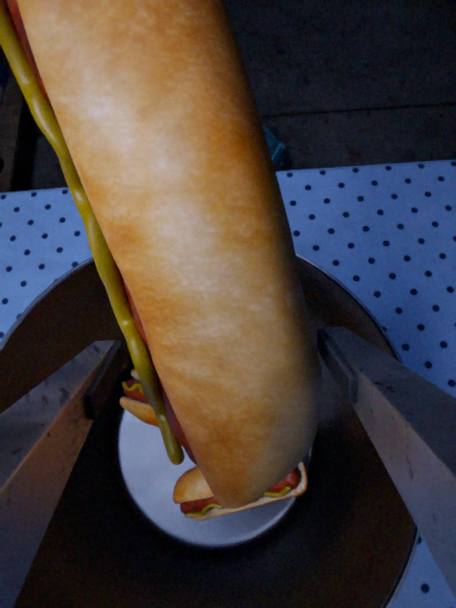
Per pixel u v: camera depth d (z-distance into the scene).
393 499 0.302
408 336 0.532
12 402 0.342
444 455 0.059
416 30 1.803
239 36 1.843
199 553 0.457
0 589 0.054
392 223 0.583
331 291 0.334
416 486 0.066
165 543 0.460
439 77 1.715
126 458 0.500
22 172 1.674
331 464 0.433
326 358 0.113
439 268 0.559
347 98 1.704
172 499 0.483
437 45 1.770
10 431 0.073
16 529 0.060
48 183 1.650
